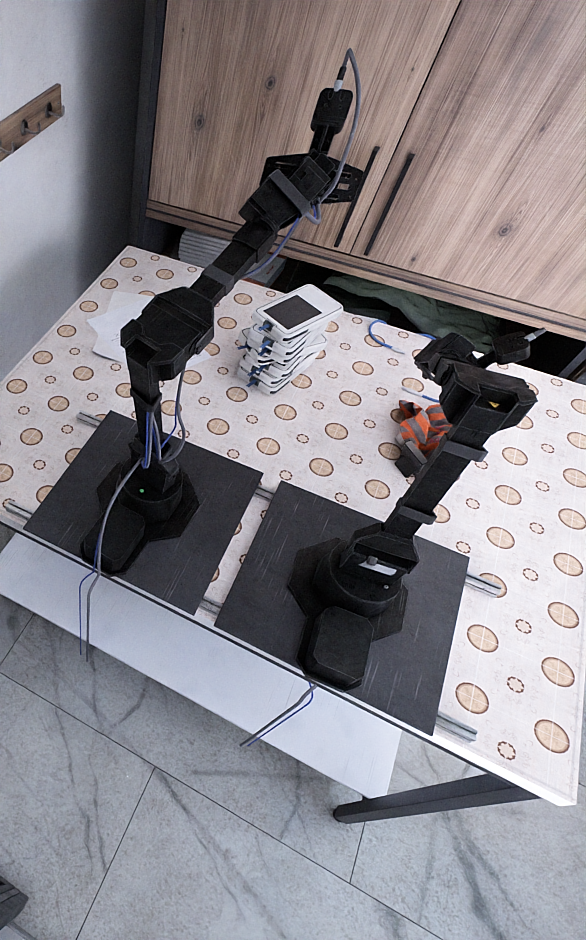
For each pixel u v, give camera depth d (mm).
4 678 1808
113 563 993
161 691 1778
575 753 869
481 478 1173
